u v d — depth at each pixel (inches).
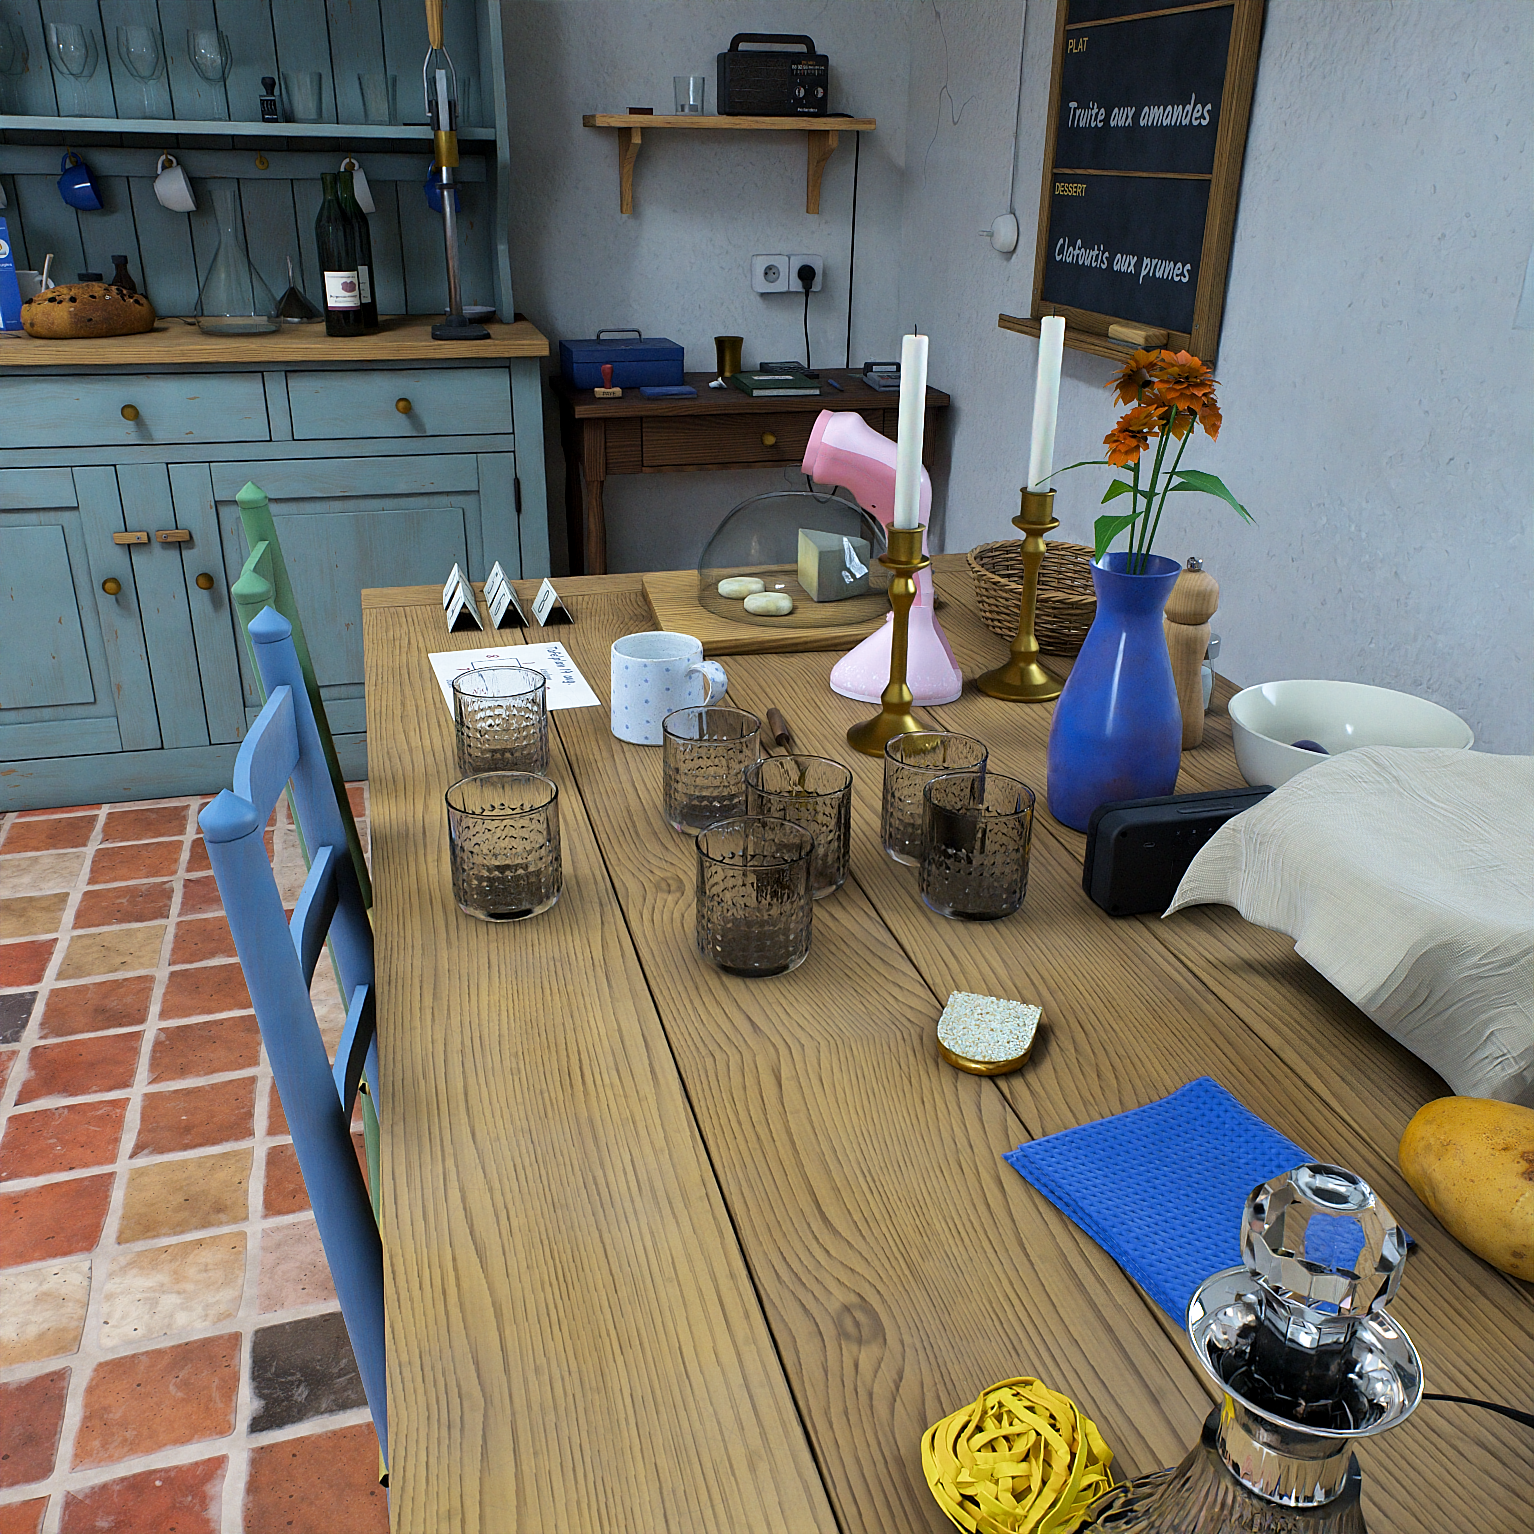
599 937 41.01
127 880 107.45
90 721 116.65
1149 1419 25.80
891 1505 24.12
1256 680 87.43
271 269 123.75
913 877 44.56
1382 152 73.29
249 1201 75.38
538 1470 24.67
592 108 126.73
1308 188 78.91
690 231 132.71
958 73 121.88
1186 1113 33.37
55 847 112.25
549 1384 26.34
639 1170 31.77
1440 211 69.68
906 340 48.73
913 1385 26.40
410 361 112.32
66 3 113.27
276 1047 33.56
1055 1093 34.50
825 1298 28.33
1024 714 57.44
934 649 57.91
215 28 116.26
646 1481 24.49
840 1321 27.79
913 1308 28.12
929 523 137.29
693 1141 32.70
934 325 131.82
